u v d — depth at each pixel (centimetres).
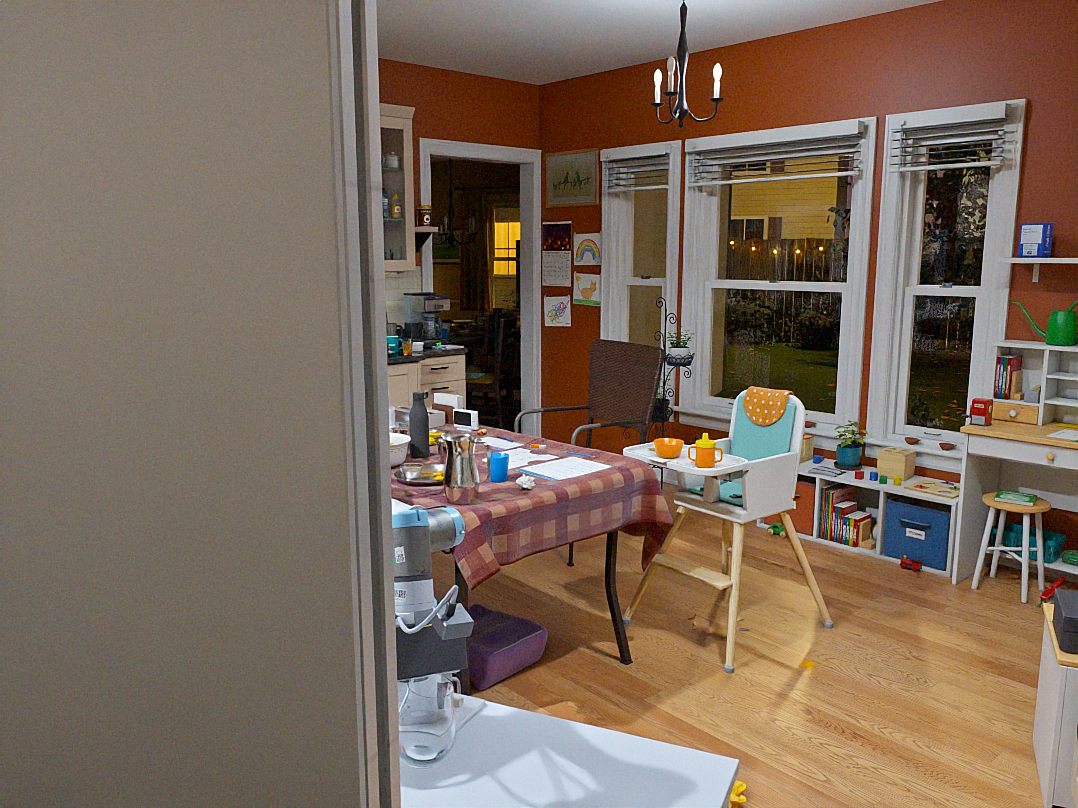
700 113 530.6
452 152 585.9
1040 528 389.4
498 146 610.2
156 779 46.6
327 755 41.3
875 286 459.1
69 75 41.3
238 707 43.3
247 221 38.3
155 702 45.7
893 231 449.4
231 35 37.1
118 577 45.4
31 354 45.4
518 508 266.3
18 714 50.8
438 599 385.9
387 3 423.6
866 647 338.4
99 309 42.9
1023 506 378.4
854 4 426.7
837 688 306.6
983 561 393.6
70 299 43.6
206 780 45.0
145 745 46.6
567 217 625.1
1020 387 406.4
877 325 461.4
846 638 346.3
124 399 43.1
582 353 629.7
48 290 44.2
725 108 517.1
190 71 38.3
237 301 39.2
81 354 43.9
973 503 403.8
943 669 320.5
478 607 342.7
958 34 416.6
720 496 341.8
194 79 38.3
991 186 421.5
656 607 376.8
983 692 303.7
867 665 323.7
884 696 301.1
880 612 371.2
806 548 451.4
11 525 48.3
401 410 392.3
